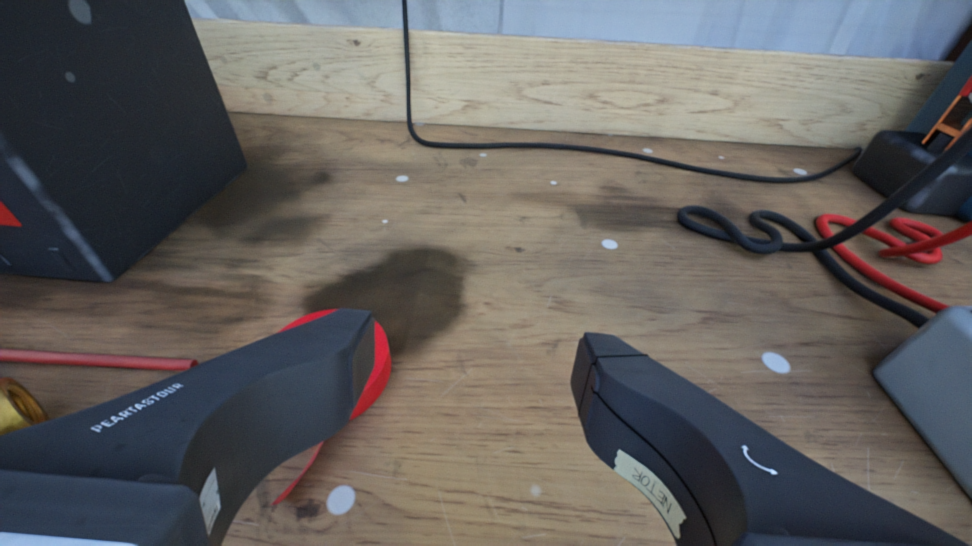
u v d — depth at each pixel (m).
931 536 0.054
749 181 0.405
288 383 0.077
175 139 0.293
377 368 0.198
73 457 0.051
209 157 0.328
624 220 0.340
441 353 0.226
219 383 0.069
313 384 0.081
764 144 0.483
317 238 0.302
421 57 0.437
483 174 0.392
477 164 0.408
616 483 0.176
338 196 0.350
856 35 0.593
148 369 0.210
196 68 0.306
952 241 0.257
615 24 0.601
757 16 0.577
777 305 0.267
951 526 0.168
